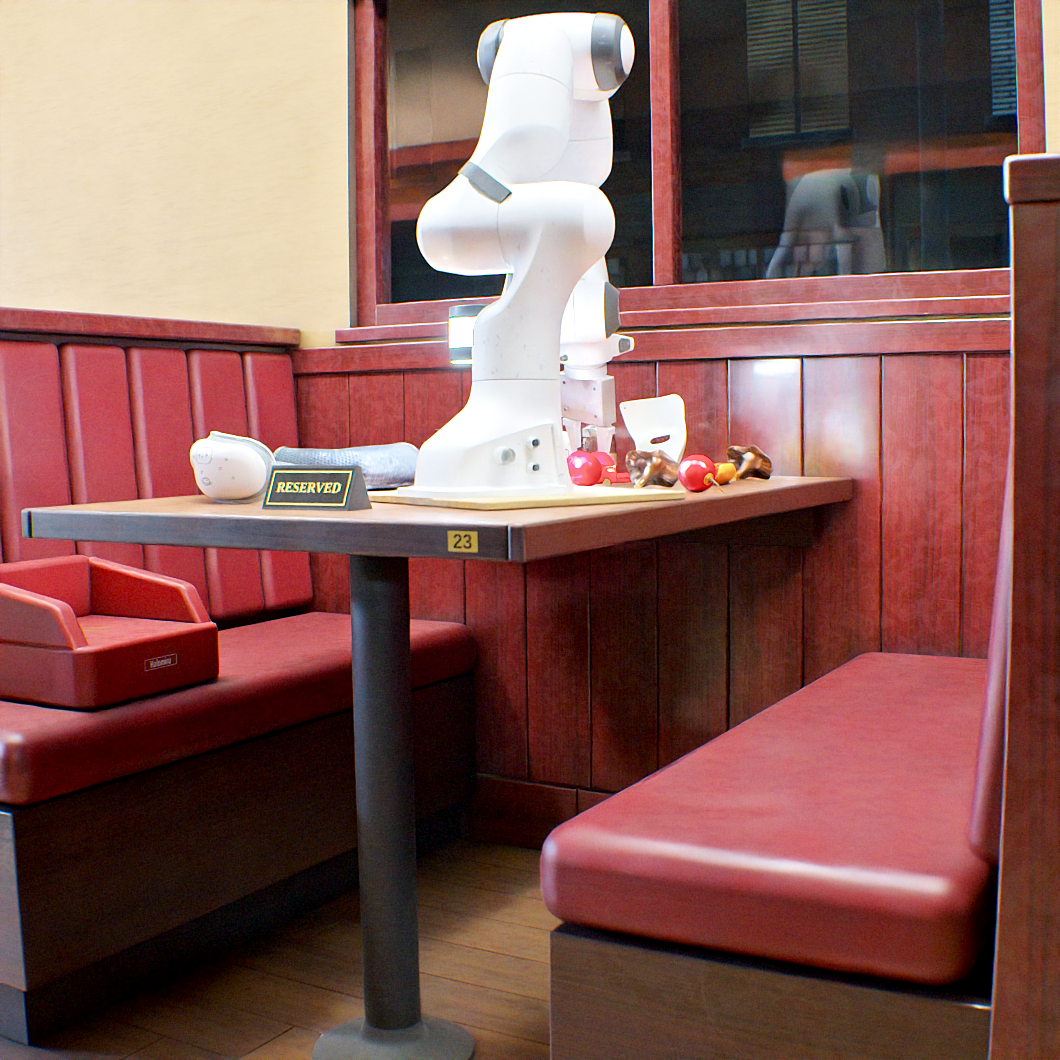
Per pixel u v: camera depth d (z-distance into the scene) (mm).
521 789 2648
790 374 2319
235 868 2072
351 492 1526
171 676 1966
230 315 2945
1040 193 1018
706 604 2428
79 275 3179
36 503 2219
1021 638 1051
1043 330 1025
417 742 2513
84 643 1841
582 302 1980
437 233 1657
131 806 1875
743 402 2366
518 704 2640
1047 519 1034
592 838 1276
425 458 1630
